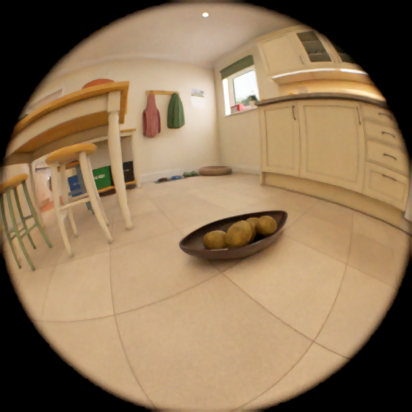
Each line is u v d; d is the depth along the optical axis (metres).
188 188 1.445
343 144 0.602
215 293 0.317
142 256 0.464
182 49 1.268
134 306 0.265
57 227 0.670
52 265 0.313
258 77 1.385
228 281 0.353
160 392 0.063
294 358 0.109
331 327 0.134
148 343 0.176
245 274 0.370
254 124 1.836
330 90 0.684
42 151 0.485
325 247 0.406
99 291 0.284
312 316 0.189
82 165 0.403
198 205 0.944
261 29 0.591
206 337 0.202
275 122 1.056
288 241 0.491
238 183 1.553
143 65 1.313
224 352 0.165
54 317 0.117
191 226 0.673
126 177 1.589
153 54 1.243
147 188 1.635
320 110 0.649
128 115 1.596
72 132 0.622
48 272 0.266
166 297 0.305
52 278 0.250
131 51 0.961
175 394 0.064
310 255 0.390
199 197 1.117
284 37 0.477
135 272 0.385
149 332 0.203
